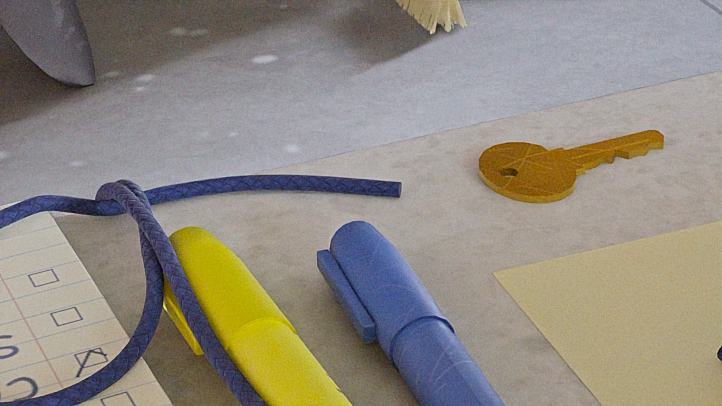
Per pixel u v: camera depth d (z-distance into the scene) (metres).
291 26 2.361
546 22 2.342
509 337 0.372
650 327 0.373
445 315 0.380
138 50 2.311
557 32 2.313
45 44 2.153
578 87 2.168
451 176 0.434
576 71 2.208
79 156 2.056
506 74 2.208
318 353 0.369
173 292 0.366
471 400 0.330
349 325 0.378
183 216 0.422
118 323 0.369
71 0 2.248
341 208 0.423
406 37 2.316
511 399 0.353
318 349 0.371
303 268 0.399
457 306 0.383
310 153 2.042
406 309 0.357
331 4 2.421
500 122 0.459
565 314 0.379
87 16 2.415
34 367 0.356
